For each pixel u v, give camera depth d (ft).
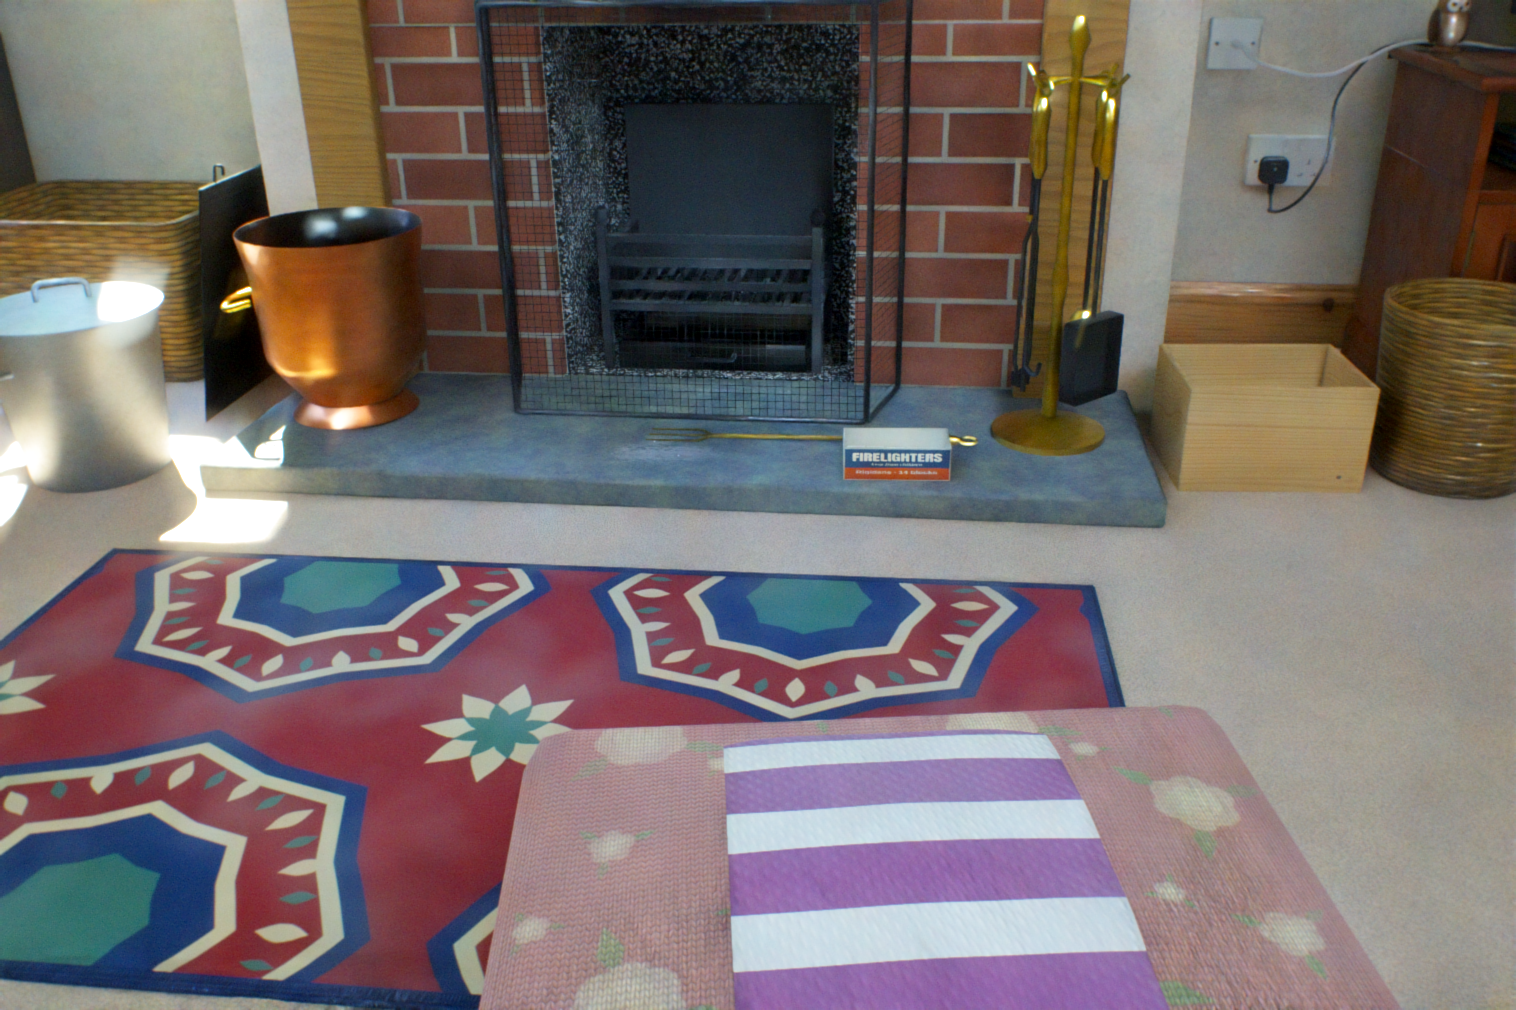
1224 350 6.582
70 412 6.205
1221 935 2.130
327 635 5.103
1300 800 4.123
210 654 4.988
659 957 2.104
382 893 3.773
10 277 7.674
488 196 7.040
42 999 3.457
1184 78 6.421
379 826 4.046
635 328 7.883
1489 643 4.953
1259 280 8.068
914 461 6.001
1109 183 6.513
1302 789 4.173
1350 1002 2.020
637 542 5.841
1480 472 6.016
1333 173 7.756
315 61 6.764
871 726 2.713
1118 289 6.889
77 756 4.405
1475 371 5.807
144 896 3.778
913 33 6.425
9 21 8.393
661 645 4.995
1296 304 8.055
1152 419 6.741
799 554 5.710
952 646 4.954
